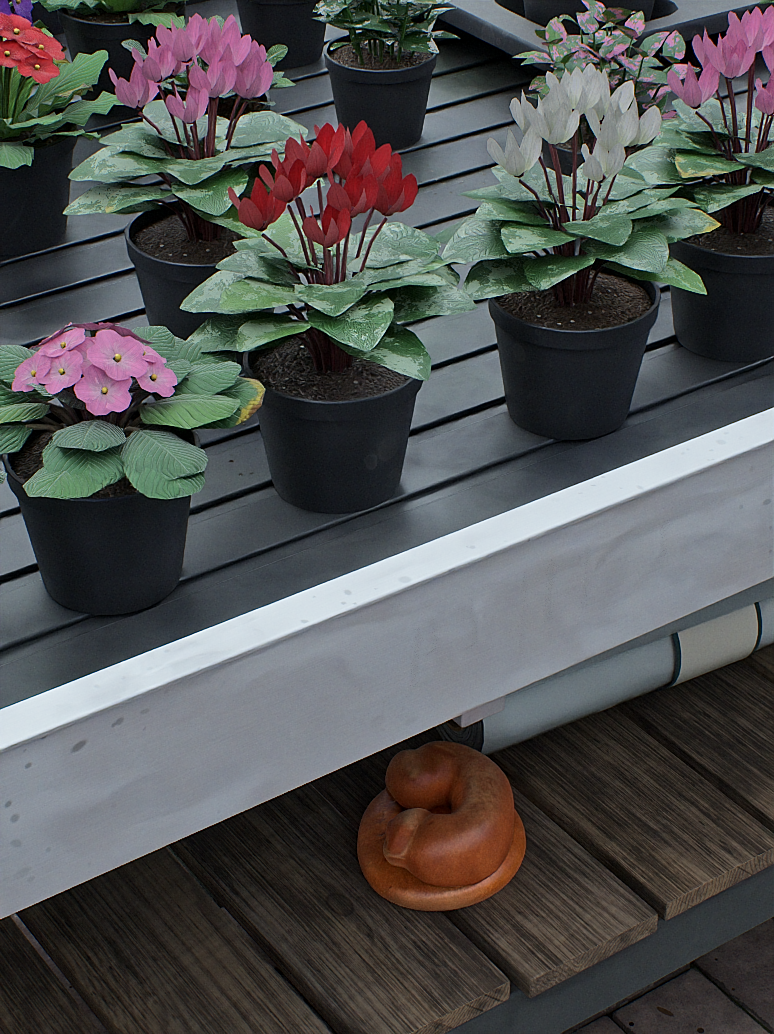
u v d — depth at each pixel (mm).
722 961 1938
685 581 1177
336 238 1138
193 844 1545
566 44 1527
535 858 1532
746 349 1384
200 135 1350
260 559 1204
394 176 1171
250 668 1008
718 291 1358
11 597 1166
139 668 986
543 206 1258
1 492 1257
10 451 1089
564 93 1210
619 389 1294
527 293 1306
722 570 1192
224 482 1267
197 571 1188
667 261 1251
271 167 1335
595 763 1622
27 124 1448
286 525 1227
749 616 1677
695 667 1667
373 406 1187
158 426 1169
